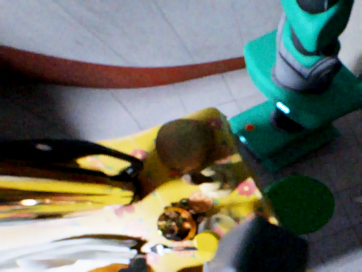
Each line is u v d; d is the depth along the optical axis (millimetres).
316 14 220
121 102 807
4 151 154
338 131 1058
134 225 309
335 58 306
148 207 314
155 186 313
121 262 310
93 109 790
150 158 300
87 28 641
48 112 769
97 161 276
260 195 370
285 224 700
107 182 204
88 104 786
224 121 341
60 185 164
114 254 292
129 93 809
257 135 816
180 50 715
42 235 279
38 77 748
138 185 288
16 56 698
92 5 607
